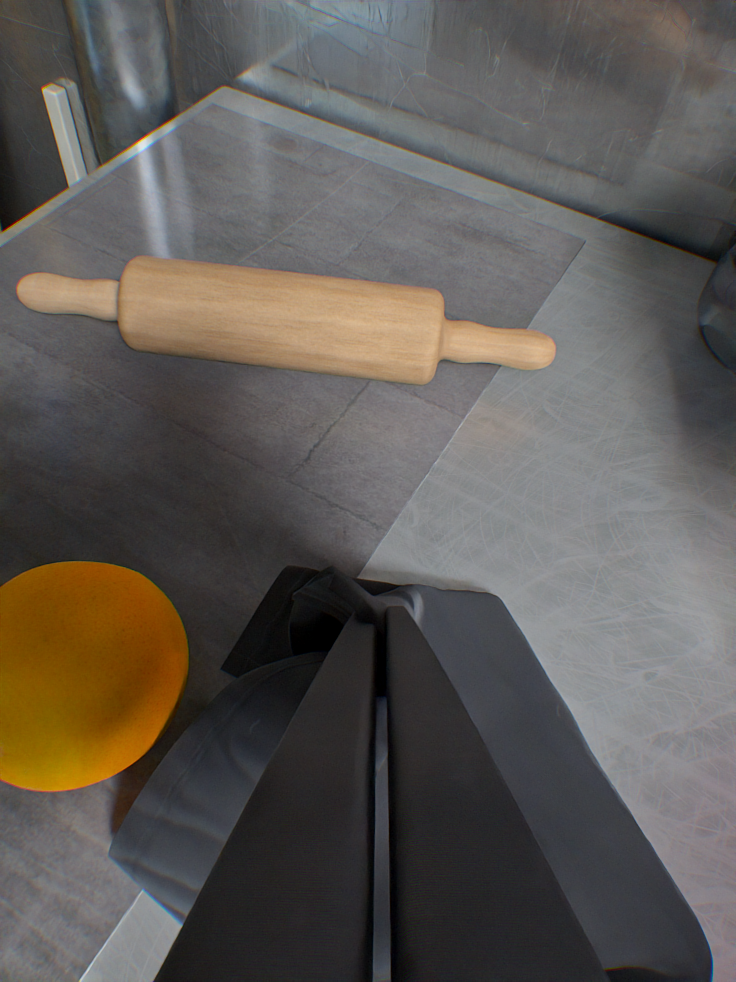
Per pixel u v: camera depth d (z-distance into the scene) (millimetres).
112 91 460
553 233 415
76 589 202
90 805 230
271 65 477
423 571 287
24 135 654
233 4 460
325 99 474
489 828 81
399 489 306
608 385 351
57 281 327
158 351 329
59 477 302
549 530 301
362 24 427
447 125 444
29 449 309
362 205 421
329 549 288
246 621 269
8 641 190
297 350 316
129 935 212
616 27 362
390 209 420
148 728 206
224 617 269
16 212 745
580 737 234
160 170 432
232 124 465
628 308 384
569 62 384
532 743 235
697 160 385
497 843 78
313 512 298
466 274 390
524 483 314
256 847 78
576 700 260
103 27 430
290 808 85
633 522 305
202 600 273
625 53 368
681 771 247
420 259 395
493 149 439
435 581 285
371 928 72
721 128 369
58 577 205
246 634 263
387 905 212
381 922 209
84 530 288
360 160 448
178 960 62
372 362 316
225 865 75
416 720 107
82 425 318
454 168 452
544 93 402
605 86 383
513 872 73
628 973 208
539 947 63
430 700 114
